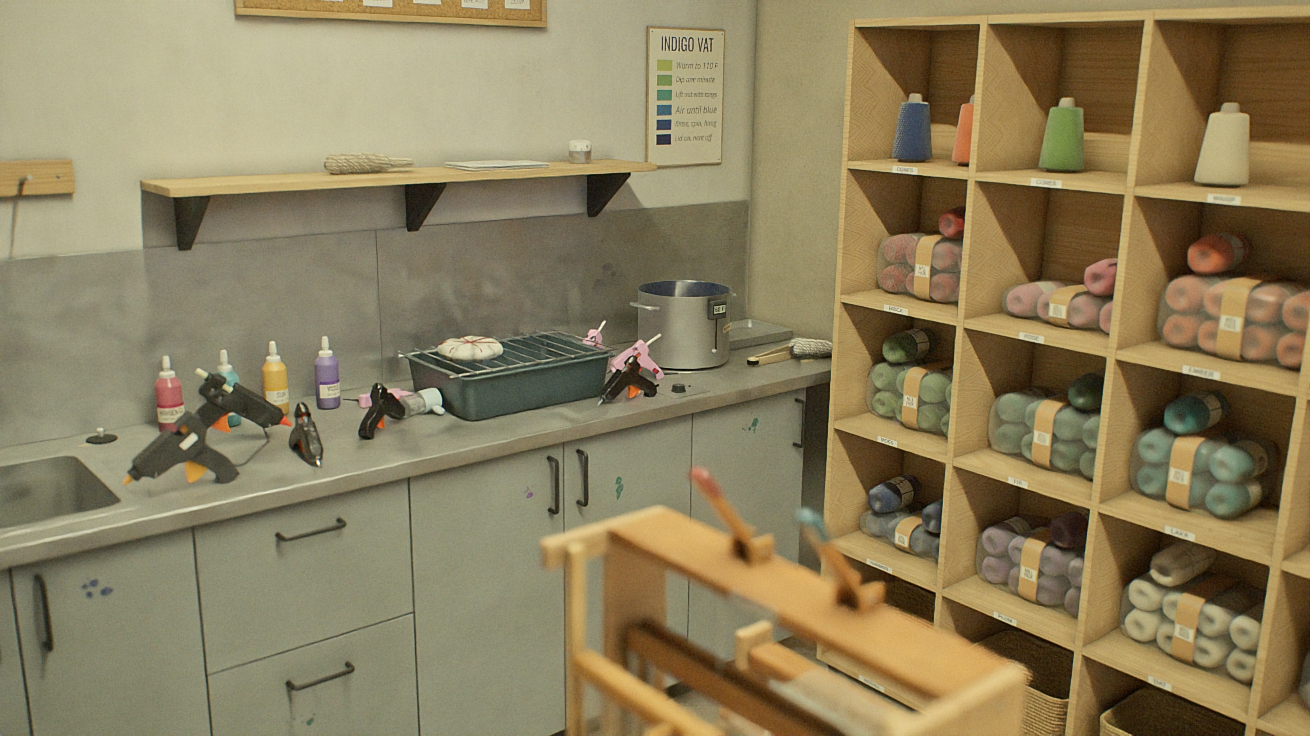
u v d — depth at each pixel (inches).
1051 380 117.61
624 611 57.72
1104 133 109.34
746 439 123.17
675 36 134.37
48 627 80.30
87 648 83.73
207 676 90.09
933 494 131.45
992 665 43.34
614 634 57.60
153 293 103.22
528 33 122.36
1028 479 107.61
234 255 107.12
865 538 128.98
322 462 95.57
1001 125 107.51
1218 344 95.07
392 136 114.94
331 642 96.31
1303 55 95.10
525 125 124.37
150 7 98.63
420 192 114.46
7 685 80.75
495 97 121.39
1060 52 111.15
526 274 127.96
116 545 83.58
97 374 101.59
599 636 115.37
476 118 120.46
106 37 96.95
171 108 101.31
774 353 132.62
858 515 130.74
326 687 96.86
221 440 100.79
